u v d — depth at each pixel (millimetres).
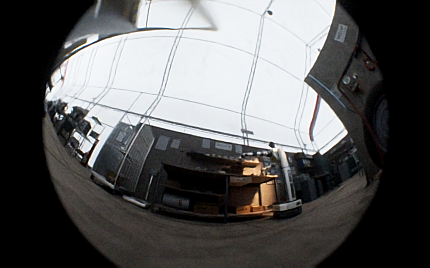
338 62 646
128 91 3824
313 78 1291
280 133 4712
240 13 3344
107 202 458
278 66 4335
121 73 3678
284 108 4973
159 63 3879
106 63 3243
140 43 3377
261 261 150
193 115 3992
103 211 257
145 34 3255
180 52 3846
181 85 4273
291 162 3061
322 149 4064
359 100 395
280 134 4654
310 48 3566
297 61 4265
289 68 4380
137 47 3419
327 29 1641
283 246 230
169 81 4176
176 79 4185
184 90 4323
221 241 480
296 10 1907
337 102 818
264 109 4870
